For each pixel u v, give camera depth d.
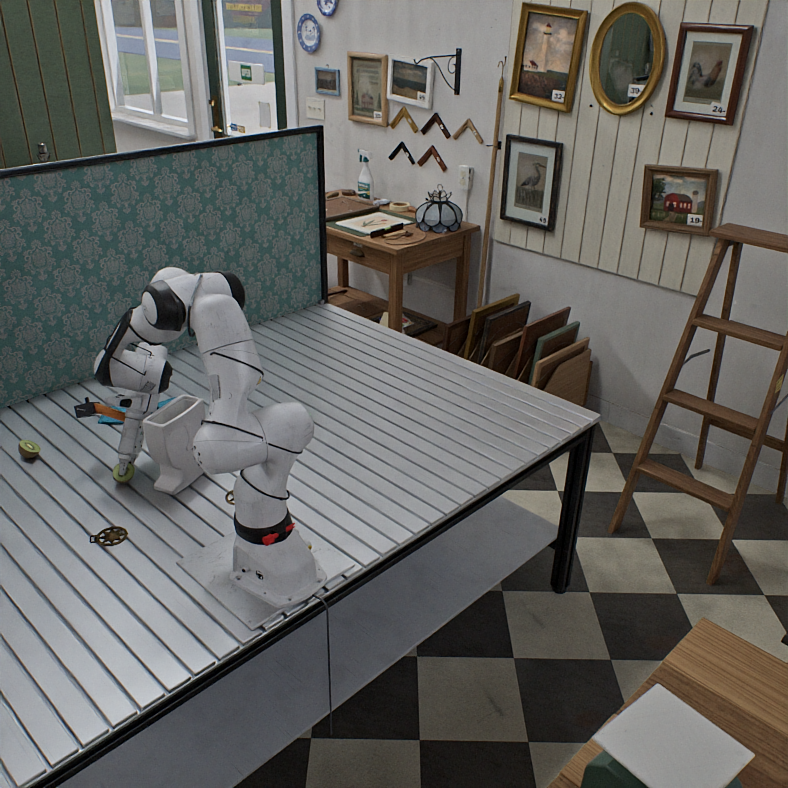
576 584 2.739
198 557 1.756
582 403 3.759
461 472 2.093
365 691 2.317
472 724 2.219
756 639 2.519
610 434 3.652
